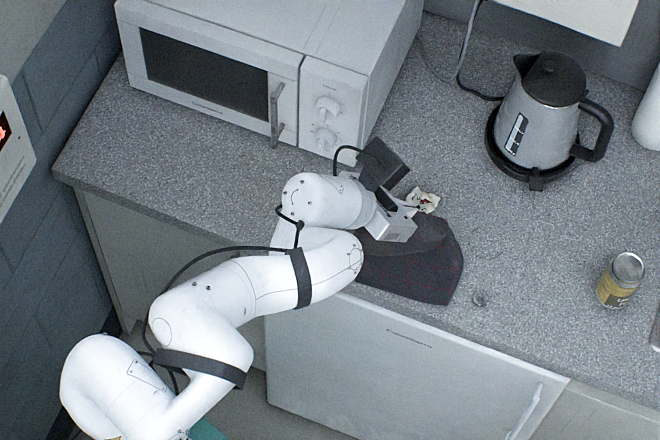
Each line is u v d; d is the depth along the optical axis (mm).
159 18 1878
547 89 1900
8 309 2103
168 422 1362
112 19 2090
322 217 1600
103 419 1451
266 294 1496
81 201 2229
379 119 2120
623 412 2082
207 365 1371
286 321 2230
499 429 2293
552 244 2016
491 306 1957
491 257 2000
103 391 1381
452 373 2128
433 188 2058
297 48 1858
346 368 2326
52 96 1957
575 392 2088
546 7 1644
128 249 2351
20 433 2398
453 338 1995
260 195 2037
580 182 2077
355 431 2677
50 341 2394
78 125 2089
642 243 2025
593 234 2029
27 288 2163
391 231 1703
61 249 2271
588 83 2180
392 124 2116
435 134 2110
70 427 2739
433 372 2161
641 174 2091
